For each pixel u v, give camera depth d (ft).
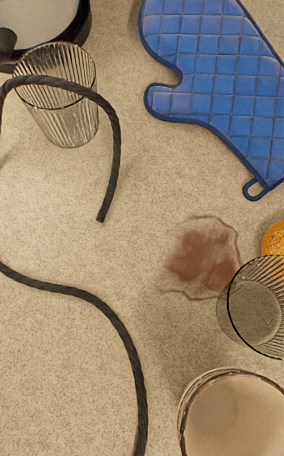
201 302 1.247
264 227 1.325
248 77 1.327
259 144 1.310
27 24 1.365
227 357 1.192
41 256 1.306
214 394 1.137
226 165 1.403
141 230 1.329
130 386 1.170
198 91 1.357
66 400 1.160
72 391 1.168
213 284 1.263
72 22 1.499
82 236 1.326
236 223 1.331
